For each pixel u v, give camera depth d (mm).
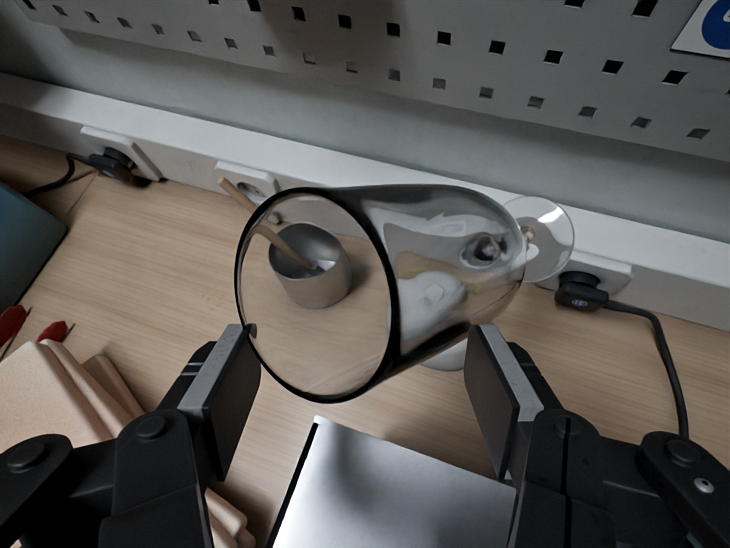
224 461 91
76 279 520
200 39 358
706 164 325
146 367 468
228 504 365
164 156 512
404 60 308
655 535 73
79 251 537
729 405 413
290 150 466
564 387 430
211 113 487
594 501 63
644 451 73
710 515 61
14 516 60
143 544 51
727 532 59
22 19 446
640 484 72
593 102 287
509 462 90
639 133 297
